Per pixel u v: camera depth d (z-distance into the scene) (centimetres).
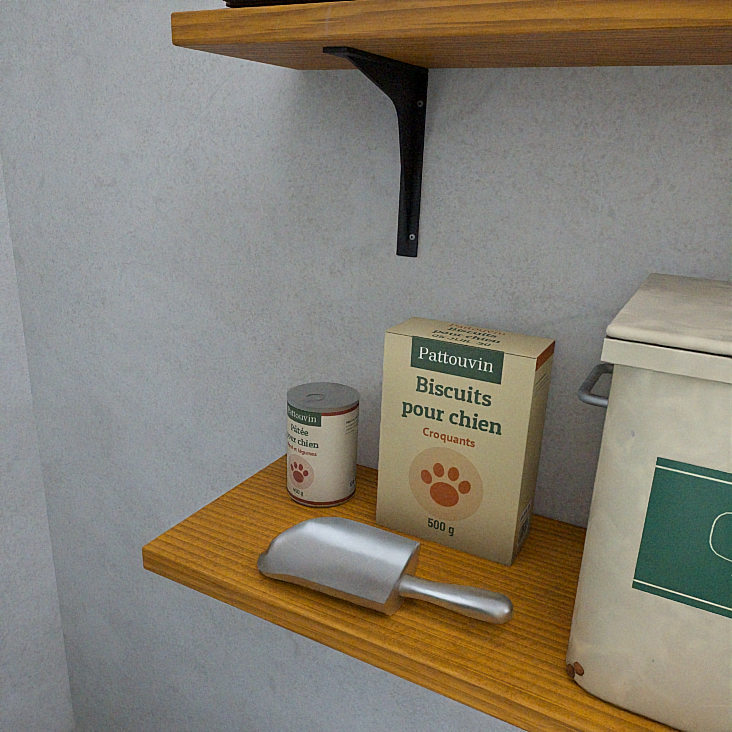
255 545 61.0
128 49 77.2
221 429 86.4
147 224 83.0
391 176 66.1
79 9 79.0
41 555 111.0
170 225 81.3
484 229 63.1
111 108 80.8
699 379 36.7
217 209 77.3
